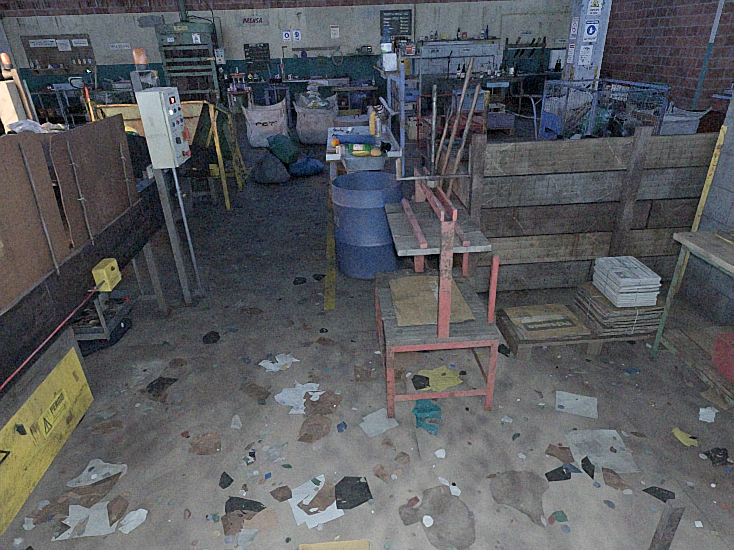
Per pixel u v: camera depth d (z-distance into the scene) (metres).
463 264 2.647
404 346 2.151
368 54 12.018
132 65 11.781
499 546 1.731
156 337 3.057
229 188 6.188
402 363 2.724
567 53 8.320
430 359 2.752
